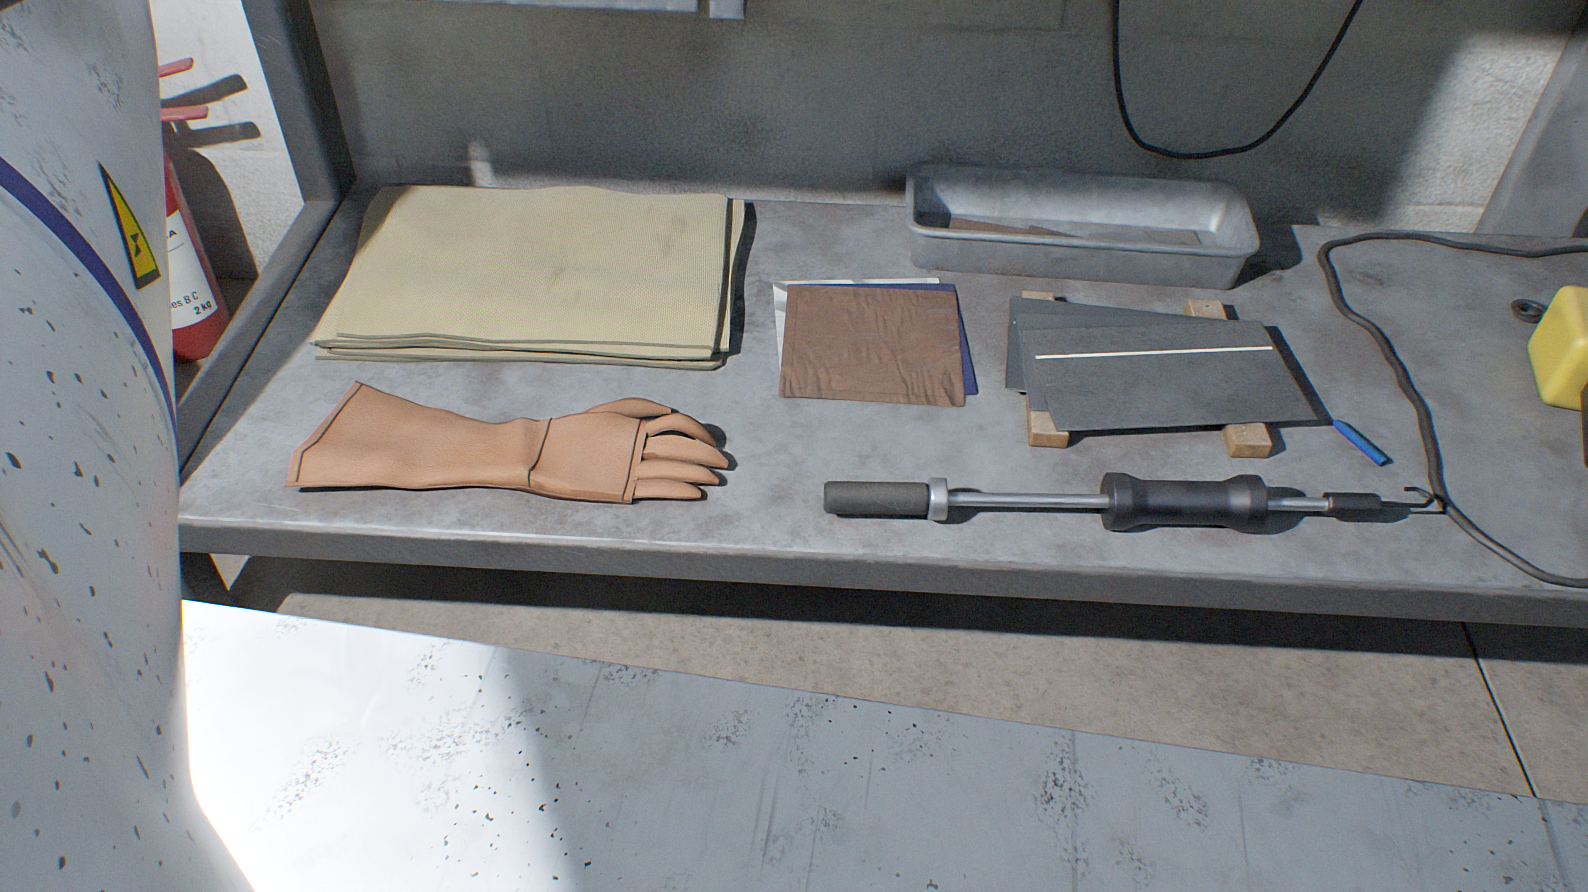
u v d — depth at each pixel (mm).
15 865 93
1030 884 331
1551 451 1125
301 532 1032
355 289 1216
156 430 176
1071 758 359
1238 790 353
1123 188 1353
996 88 1391
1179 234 1359
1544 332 1186
